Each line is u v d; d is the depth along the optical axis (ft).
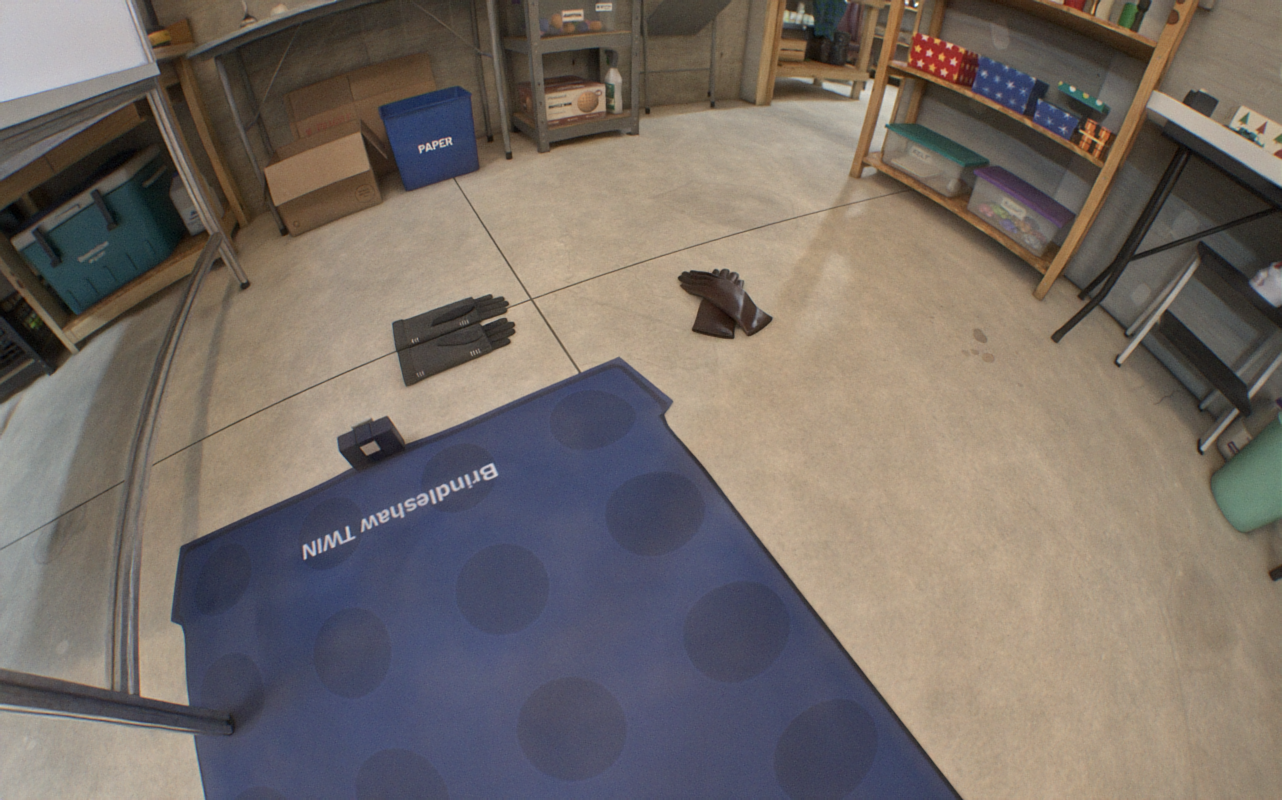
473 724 1.357
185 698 1.161
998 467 2.222
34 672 0.872
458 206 4.284
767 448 2.361
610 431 2.411
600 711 1.434
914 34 3.566
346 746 1.206
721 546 1.963
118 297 2.982
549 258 3.568
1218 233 1.934
